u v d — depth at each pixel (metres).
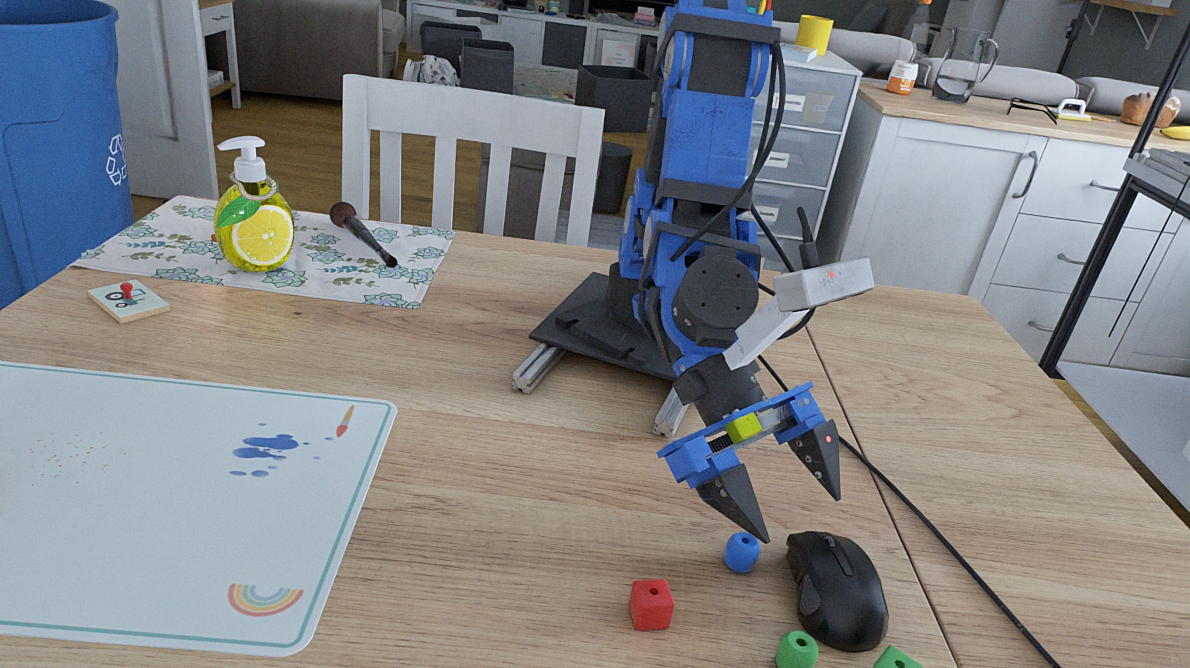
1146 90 2.652
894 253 2.495
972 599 0.630
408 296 0.968
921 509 0.724
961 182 2.379
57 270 2.200
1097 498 0.774
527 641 0.541
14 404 0.692
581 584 0.593
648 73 6.039
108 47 2.129
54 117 2.023
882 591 0.585
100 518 0.588
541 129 1.244
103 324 0.828
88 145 2.143
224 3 3.995
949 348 1.030
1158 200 1.879
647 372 0.835
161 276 0.934
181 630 0.513
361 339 0.866
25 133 2.004
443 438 0.729
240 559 0.570
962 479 0.774
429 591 0.569
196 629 0.515
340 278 0.988
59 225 2.153
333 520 0.616
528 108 1.233
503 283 1.035
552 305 0.997
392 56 5.263
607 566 0.612
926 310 1.131
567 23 6.233
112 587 0.535
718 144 0.655
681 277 0.619
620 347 0.849
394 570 0.582
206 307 0.885
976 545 0.689
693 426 0.797
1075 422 0.900
